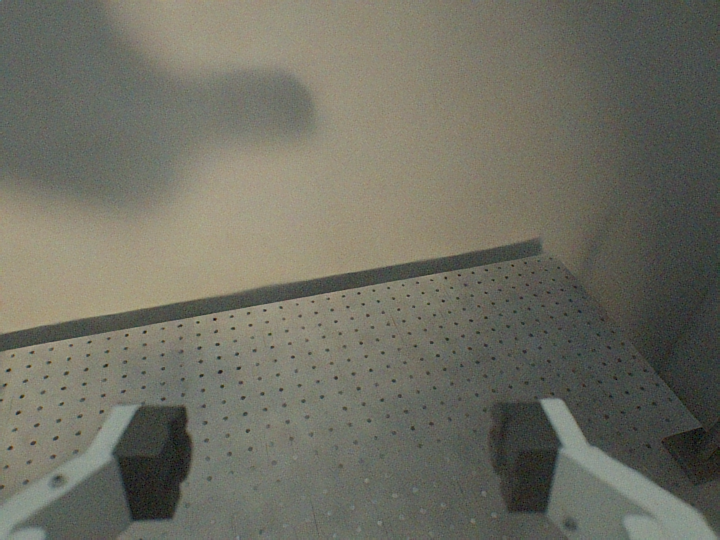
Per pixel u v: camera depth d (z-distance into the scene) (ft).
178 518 1.901
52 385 2.311
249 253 2.872
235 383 2.348
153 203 2.516
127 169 2.371
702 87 3.037
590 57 2.689
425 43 2.391
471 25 2.398
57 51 1.994
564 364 2.484
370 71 2.402
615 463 0.323
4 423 2.165
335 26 2.229
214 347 2.499
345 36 2.268
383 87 2.471
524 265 3.015
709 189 3.660
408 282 2.879
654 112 3.055
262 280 3.024
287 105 2.393
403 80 2.477
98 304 2.803
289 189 2.683
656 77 2.894
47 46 1.974
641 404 2.328
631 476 0.313
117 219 2.515
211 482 2.005
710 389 4.716
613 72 2.790
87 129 2.209
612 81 2.826
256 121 2.400
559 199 3.295
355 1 2.187
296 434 2.168
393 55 2.384
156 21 2.025
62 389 2.309
